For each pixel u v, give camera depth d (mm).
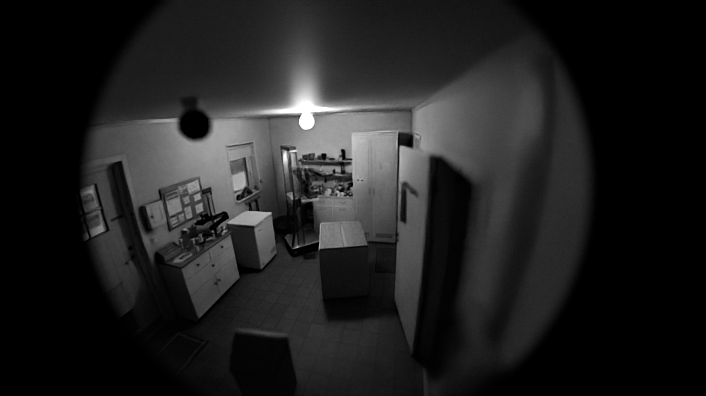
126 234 2213
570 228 345
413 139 3881
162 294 2502
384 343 2326
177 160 2772
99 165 1837
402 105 2982
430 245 1846
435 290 1881
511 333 510
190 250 2721
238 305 2937
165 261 2461
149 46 423
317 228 4750
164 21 331
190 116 1270
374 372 2012
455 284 2338
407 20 423
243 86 1058
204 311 2693
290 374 1769
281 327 2588
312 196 4068
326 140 4730
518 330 479
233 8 336
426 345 2062
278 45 541
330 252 2856
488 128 747
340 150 4716
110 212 2040
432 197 1697
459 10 367
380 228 4328
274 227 5025
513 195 574
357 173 4148
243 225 3492
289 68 784
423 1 344
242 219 3687
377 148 3944
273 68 767
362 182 4170
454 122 1208
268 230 3862
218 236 3086
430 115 2045
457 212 2139
